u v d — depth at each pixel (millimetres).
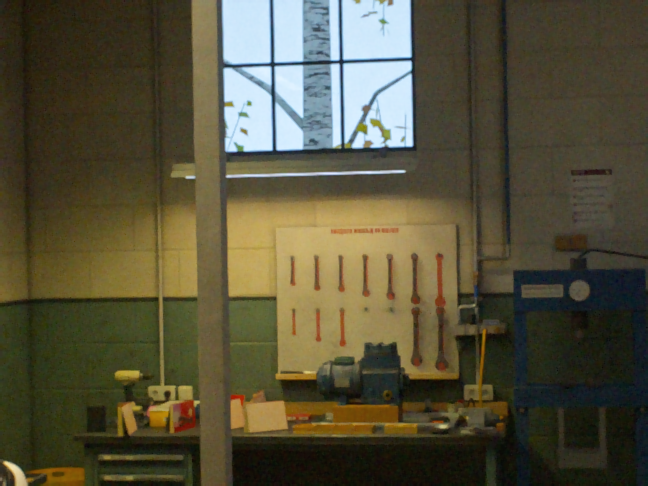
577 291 6952
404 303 7488
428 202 7482
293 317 7580
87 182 7771
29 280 7826
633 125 7316
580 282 6949
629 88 7318
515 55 7407
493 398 7436
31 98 7818
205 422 2117
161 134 7705
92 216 7768
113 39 7743
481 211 7440
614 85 7330
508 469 7426
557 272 6992
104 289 7760
